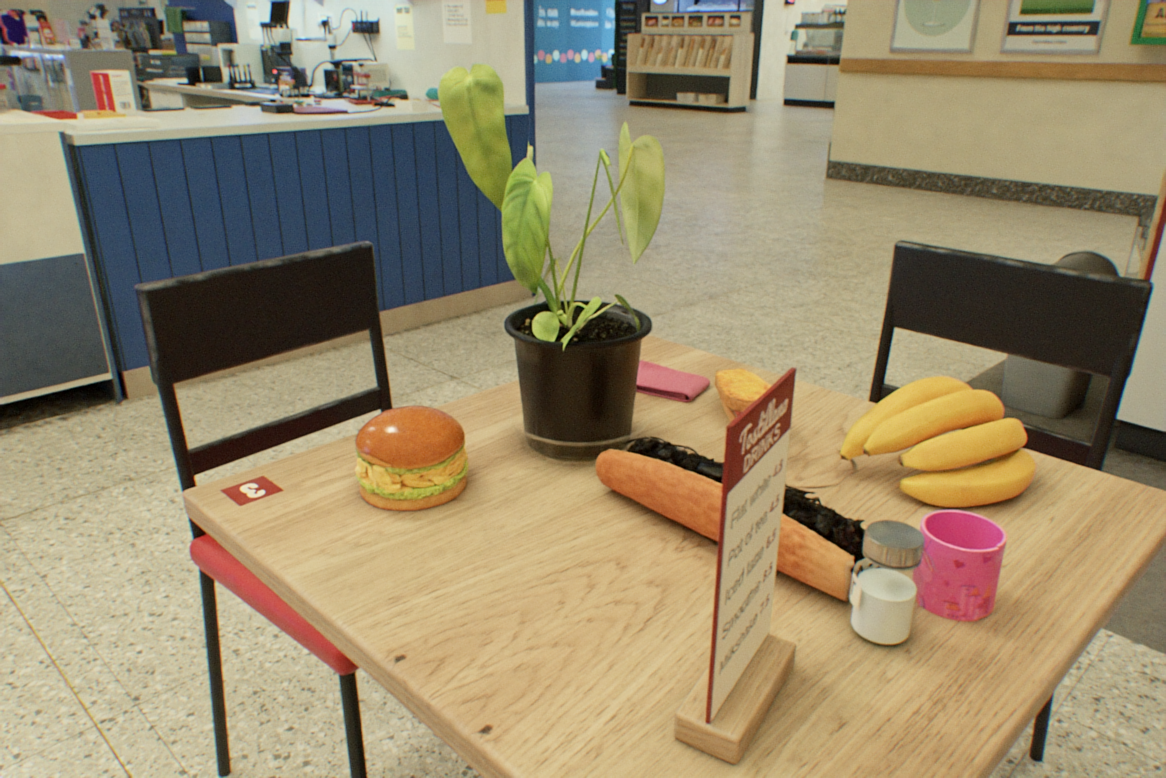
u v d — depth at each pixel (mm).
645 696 601
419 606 693
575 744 560
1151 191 5963
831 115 13371
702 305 4044
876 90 7110
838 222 5834
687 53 14144
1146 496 867
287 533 793
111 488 2402
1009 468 844
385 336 3606
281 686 1682
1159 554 2130
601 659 636
